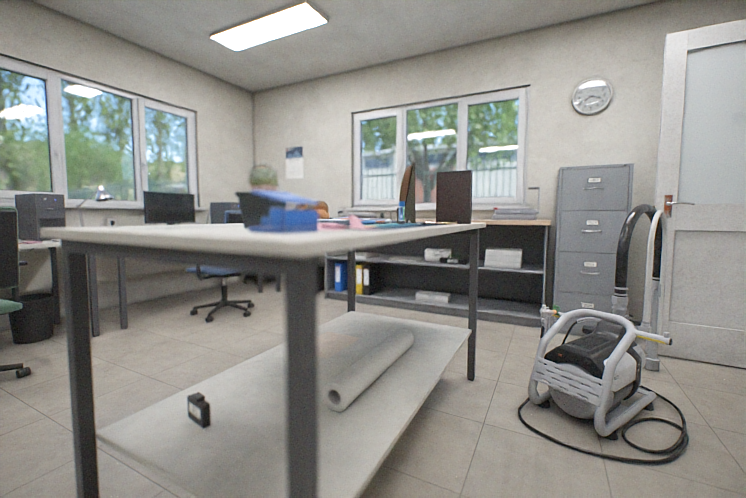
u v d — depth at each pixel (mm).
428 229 1024
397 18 3071
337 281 3807
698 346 2212
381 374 1343
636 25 2885
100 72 3278
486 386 1889
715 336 2168
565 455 1346
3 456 1330
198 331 2765
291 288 568
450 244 3732
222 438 980
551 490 1174
